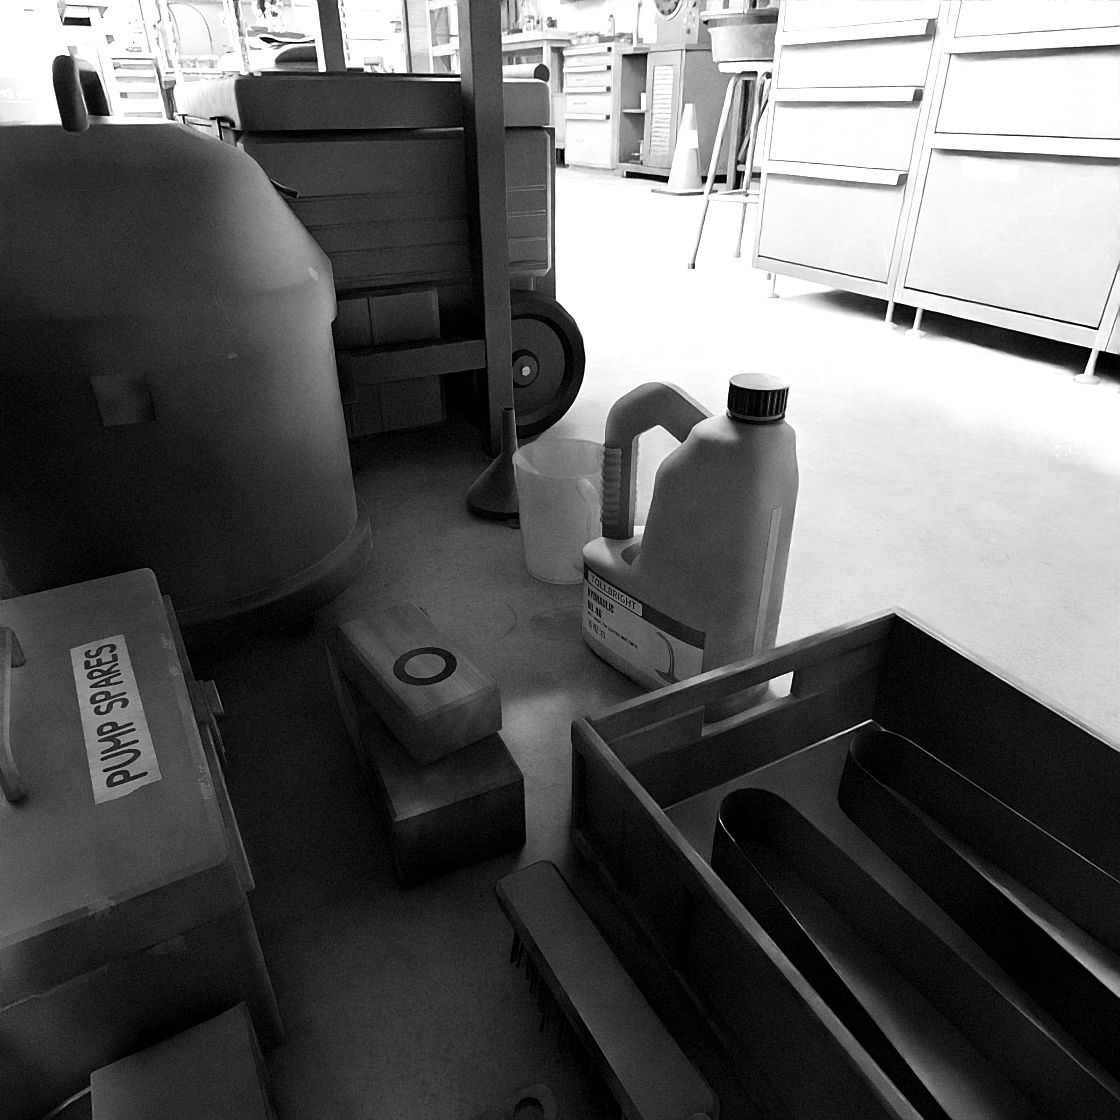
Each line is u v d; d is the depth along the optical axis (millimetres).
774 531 630
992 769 594
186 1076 388
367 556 844
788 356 1715
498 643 810
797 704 629
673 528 648
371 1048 464
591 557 751
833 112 1849
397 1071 453
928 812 596
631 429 708
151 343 587
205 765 447
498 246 1056
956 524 1036
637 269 2599
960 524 1036
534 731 697
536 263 1151
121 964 382
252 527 698
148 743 457
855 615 853
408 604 661
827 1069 372
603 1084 447
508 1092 443
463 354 1101
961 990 448
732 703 700
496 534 1013
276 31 6668
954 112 1603
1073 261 1477
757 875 493
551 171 1230
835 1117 375
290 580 743
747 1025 429
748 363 1670
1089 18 1362
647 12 5860
